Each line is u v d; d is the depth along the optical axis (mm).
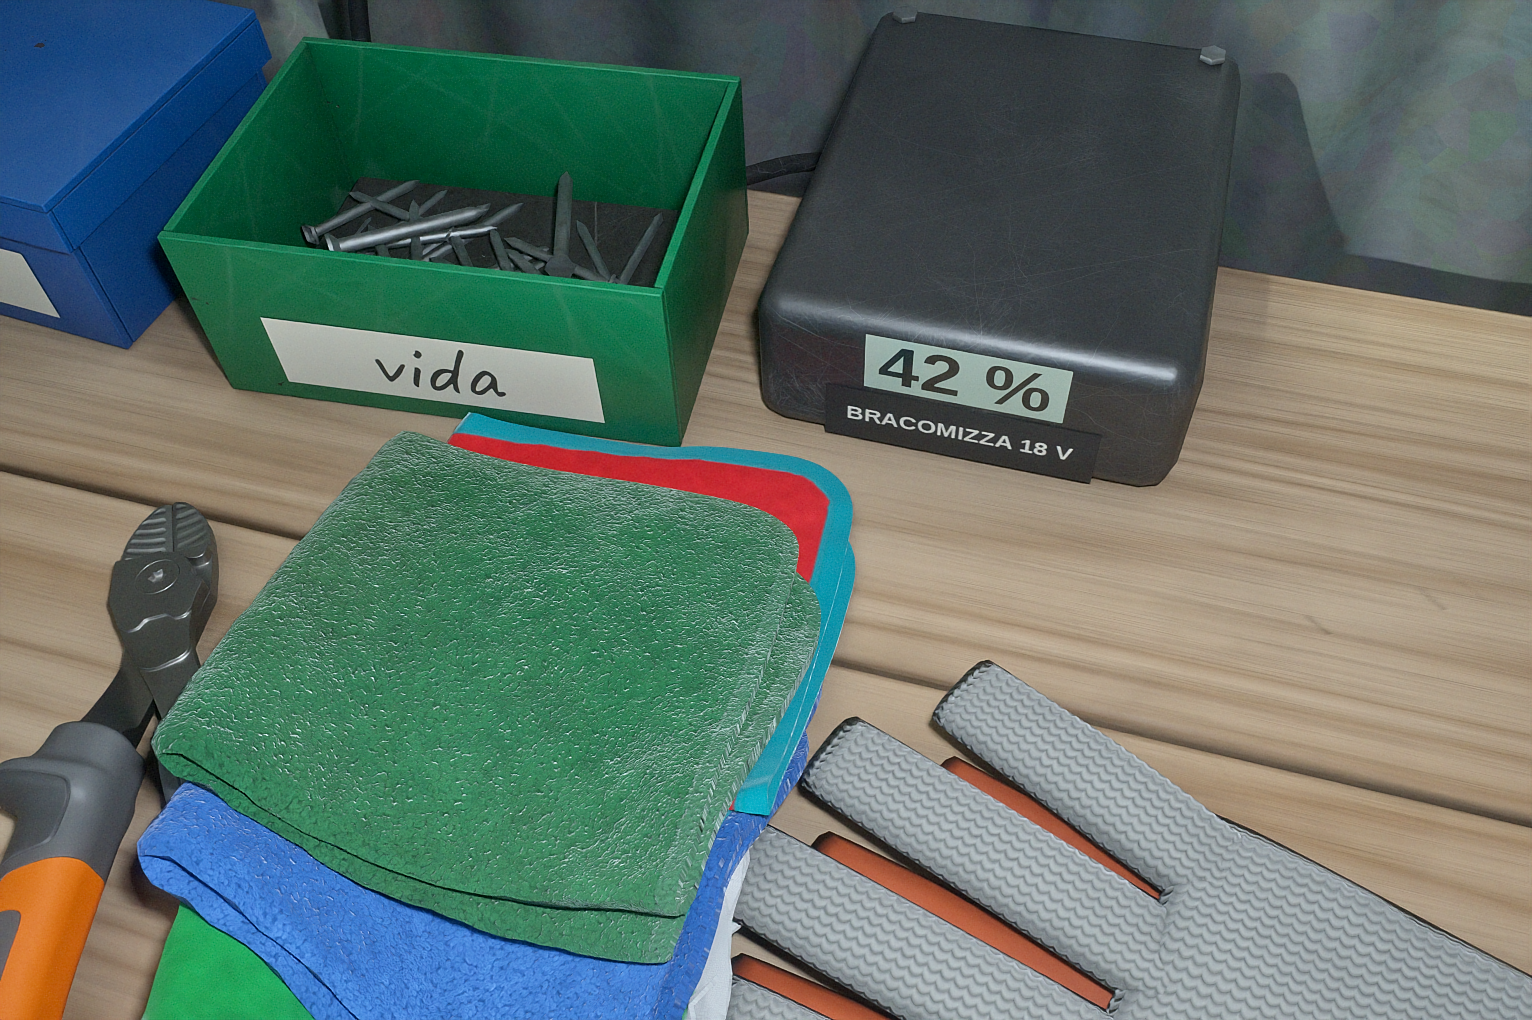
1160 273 325
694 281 342
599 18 531
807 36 514
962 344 317
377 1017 242
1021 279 325
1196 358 310
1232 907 250
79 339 387
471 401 354
